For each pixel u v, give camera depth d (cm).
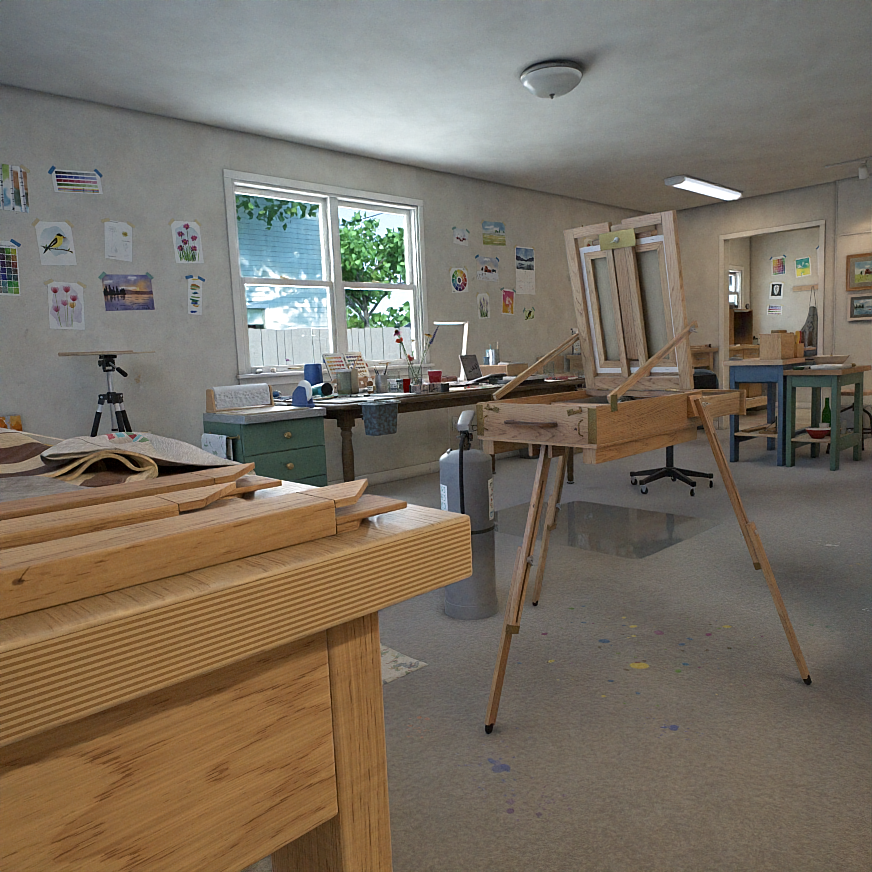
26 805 29.4
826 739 175.4
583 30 327.9
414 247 562.1
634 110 444.1
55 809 30.2
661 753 172.5
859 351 673.6
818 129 502.6
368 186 524.9
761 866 134.2
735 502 204.2
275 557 34.2
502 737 182.7
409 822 151.2
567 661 225.0
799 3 310.6
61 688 26.3
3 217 364.0
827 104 448.8
